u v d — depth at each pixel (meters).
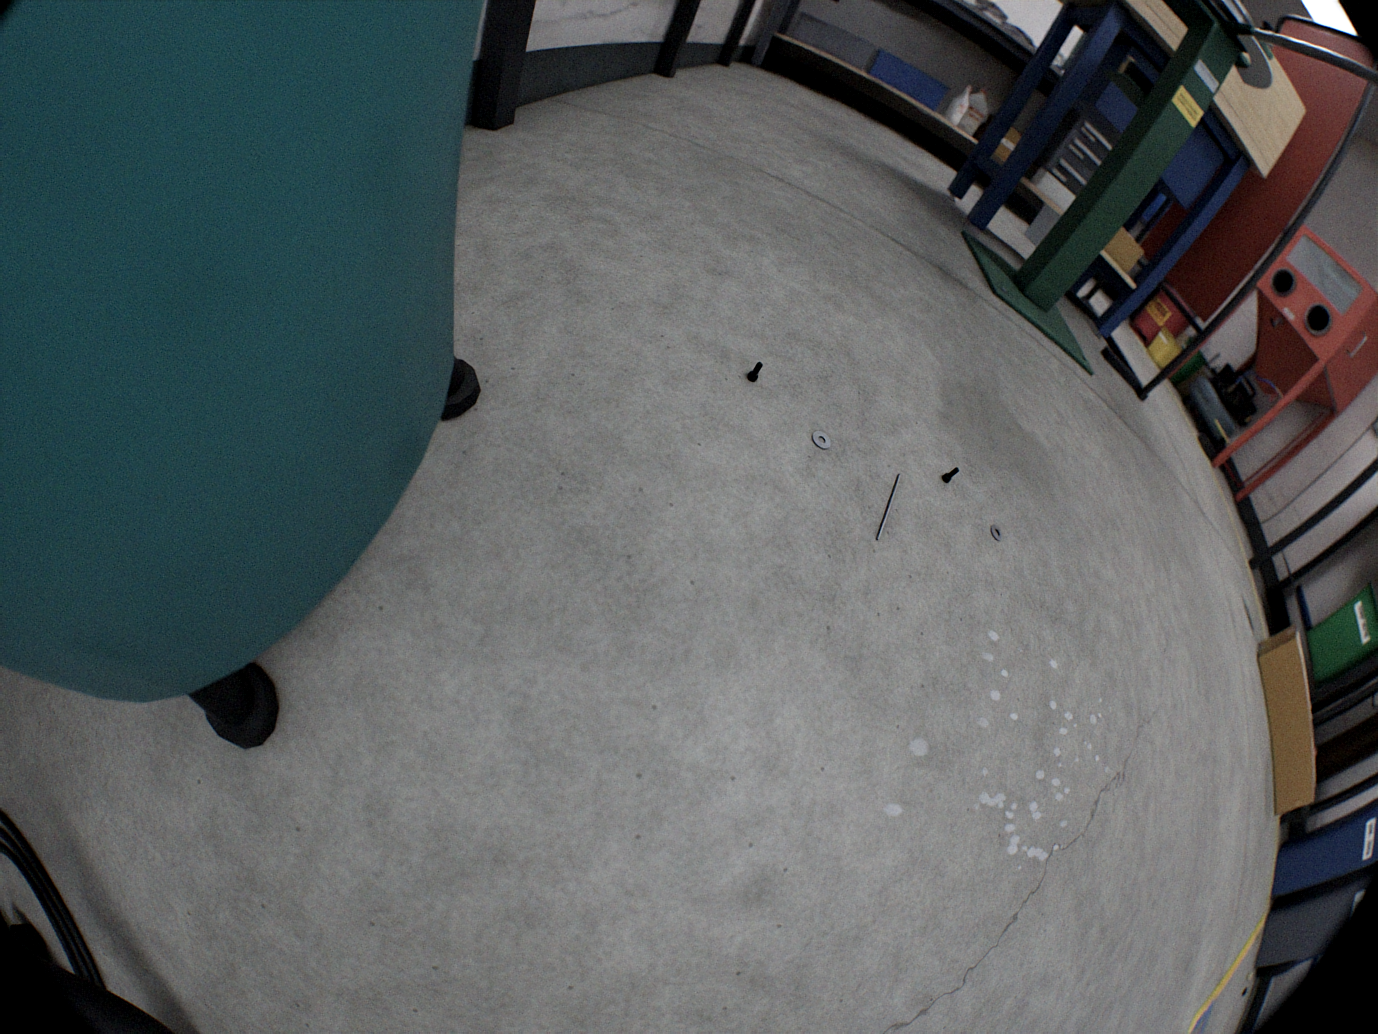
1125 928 0.144
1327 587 0.553
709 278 0.420
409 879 0.128
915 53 1.786
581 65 0.664
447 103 0.089
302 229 0.061
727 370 0.353
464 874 0.138
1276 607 0.858
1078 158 1.516
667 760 0.195
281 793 0.126
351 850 0.126
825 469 0.327
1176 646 0.382
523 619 0.213
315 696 0.158
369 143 0.066
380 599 0.194
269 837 0.111
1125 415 0.754
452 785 0.160
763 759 0.206
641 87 0.839
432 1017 0.086
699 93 0.948
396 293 0.105
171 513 0.057
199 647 0.081
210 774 0.113
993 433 0.443
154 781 0.092
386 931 0.108
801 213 0.601
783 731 0.217
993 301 0.716
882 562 0.297
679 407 0.317
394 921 0.113
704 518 0.275
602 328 0.338
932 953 0.148
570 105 0.641
